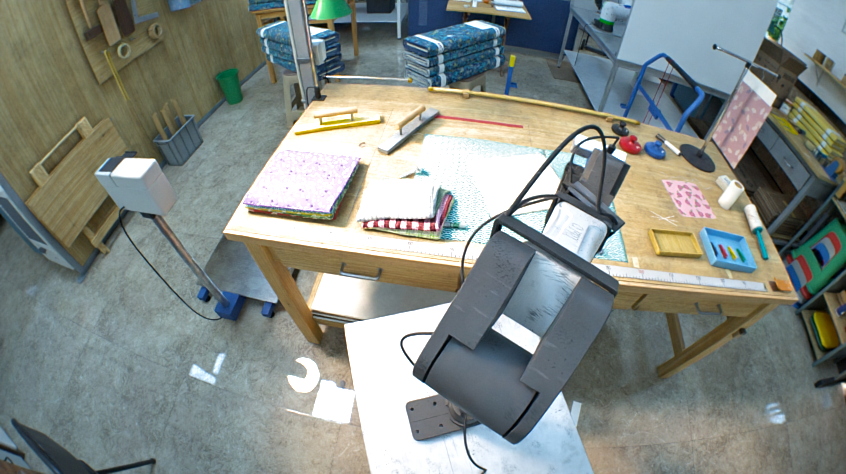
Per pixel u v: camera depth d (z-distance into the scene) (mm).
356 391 560
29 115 1025
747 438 1071
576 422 1239
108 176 773
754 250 829
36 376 1107
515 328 645
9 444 729
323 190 869
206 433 1144
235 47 2823
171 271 1655
